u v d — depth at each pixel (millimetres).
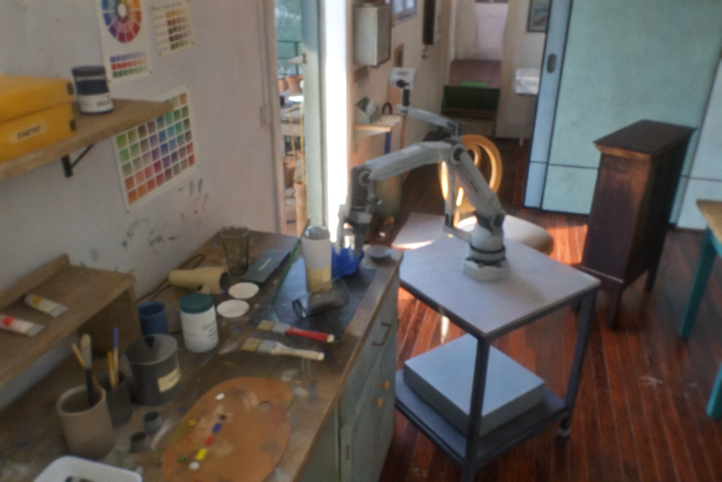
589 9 3995
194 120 1995
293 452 1217
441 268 2183
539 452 2410
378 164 1696
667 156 2993
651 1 3877
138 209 1756
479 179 1916
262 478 1150
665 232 3412
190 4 1888
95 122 1273
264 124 2519
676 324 3260
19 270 1353
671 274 3777
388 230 4254
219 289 1748
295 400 1360
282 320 1658
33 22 1307
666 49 3968
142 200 1763
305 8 3401
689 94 4041
